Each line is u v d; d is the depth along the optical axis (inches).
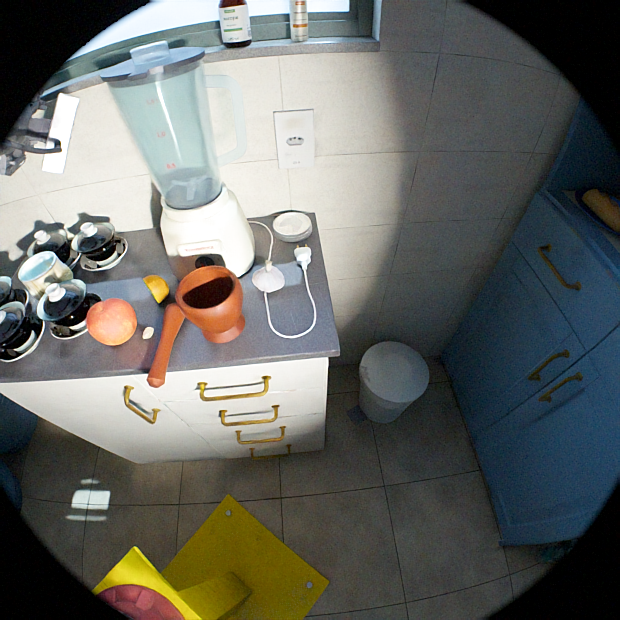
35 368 20.08
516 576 35.40
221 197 21.11
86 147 22.44
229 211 21.78
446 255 36.66
